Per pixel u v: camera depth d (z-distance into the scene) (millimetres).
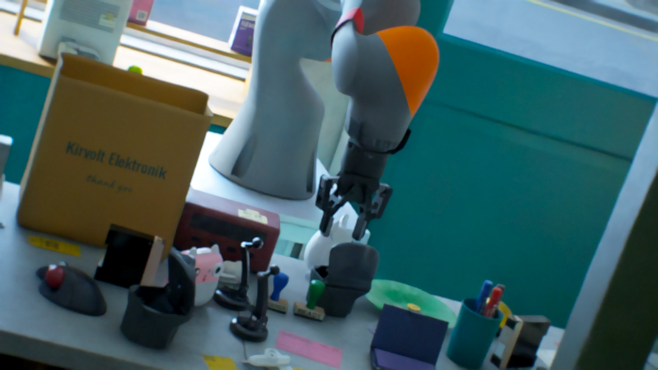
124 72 2680
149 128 2576
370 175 2725
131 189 2607
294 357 2482
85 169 2586
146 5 4209
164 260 2674
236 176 3390
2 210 2645
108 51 4078
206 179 3350
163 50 4462
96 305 2385
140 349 2331
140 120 2569
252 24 4260
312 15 3306
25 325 2281
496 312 2696
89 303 2380
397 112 2681
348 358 2547
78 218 2612
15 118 4076
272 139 3377
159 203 2619
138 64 4294
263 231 2715
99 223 2619
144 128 2575
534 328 2724
